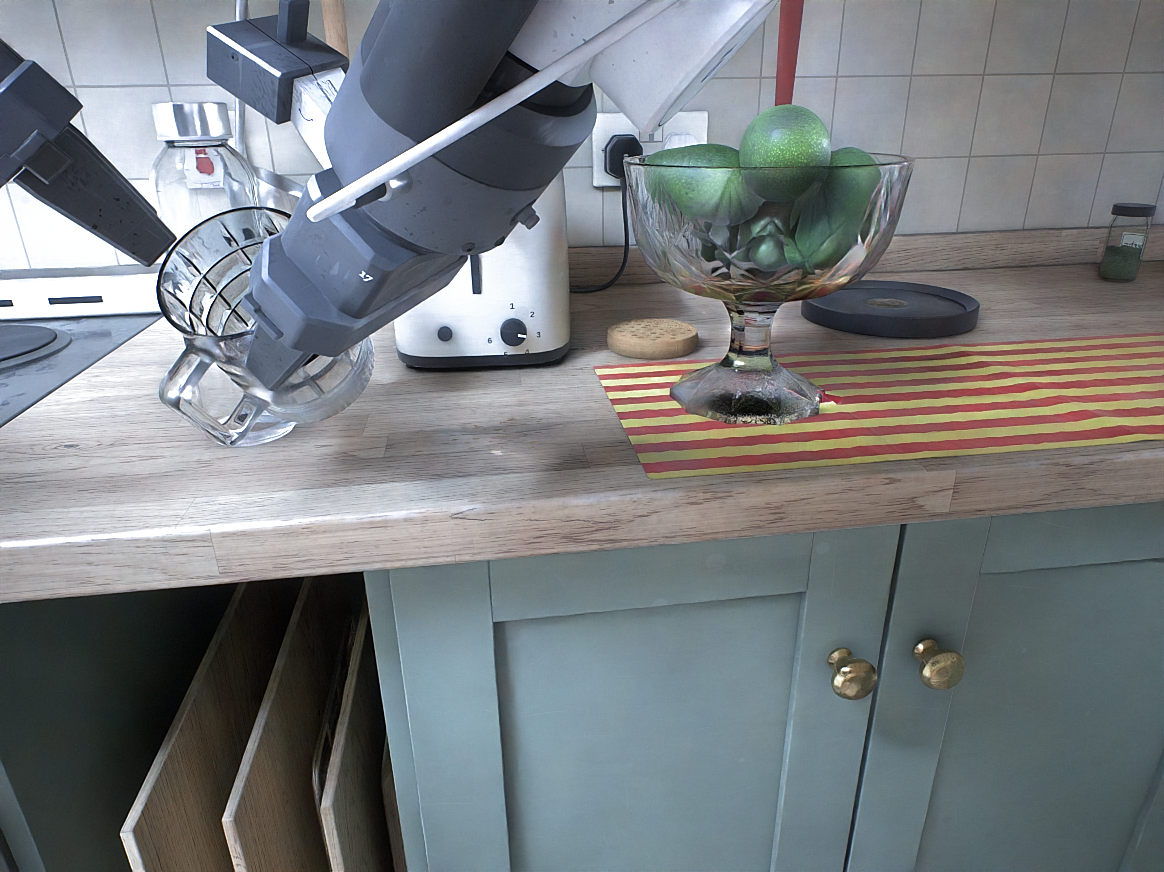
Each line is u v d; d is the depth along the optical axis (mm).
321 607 944
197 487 485
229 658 826
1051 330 786
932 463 500
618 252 1005
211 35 317
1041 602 597
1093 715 655
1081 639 619
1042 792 685
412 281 358
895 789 645
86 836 638
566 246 696
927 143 1013
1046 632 610
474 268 650
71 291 911
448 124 244
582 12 231
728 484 478
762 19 257
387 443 545
